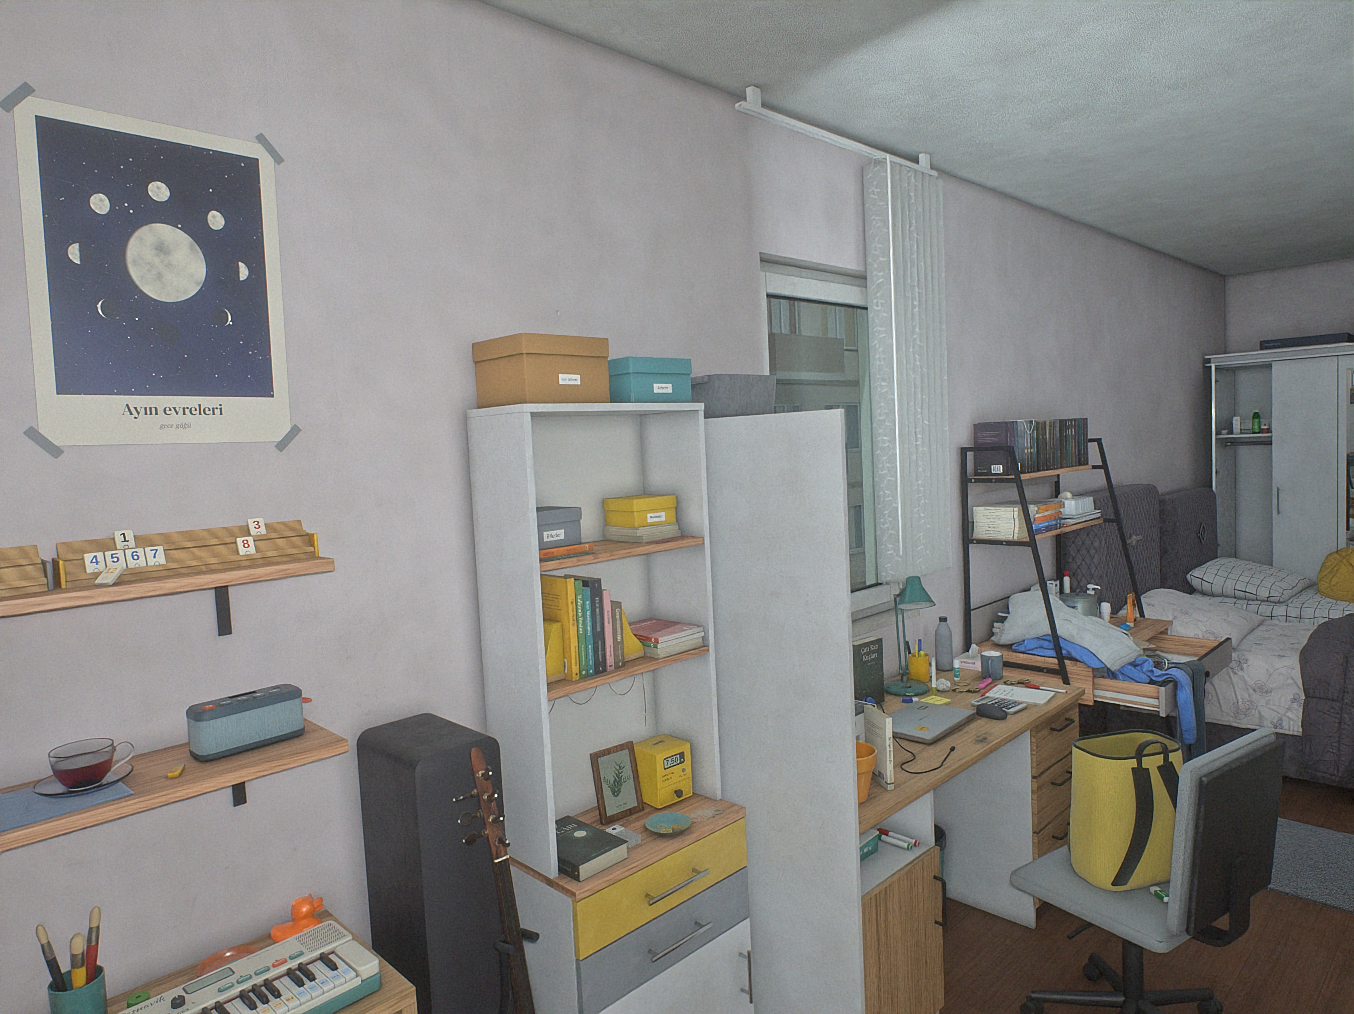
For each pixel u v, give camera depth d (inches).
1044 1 85.70
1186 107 116.90
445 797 66.32
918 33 91.36
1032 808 113.26
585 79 89.42
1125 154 136.38
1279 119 123.39
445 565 78.97
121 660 61.17
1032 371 166.19
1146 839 86.54
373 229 73.72
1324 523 228.51
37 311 57.45
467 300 80.16
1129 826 88.06
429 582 77.87
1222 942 83.47
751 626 89.06
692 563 90.30
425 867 65.40
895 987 88.96
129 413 61.27
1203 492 225.50
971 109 113.96
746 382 94.51
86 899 59.87
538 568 74.28
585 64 89.40
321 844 71.34
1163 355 221.15
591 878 75.57
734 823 87.52
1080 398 183.07
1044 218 169.10
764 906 91.01
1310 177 154.80
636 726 94.59
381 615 74.73
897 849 94.73
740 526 89.01
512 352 74.25
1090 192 158.03
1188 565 213.04
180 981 61.94
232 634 66.31
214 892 65.65
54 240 58.04
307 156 69.74
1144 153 136.32
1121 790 87.85
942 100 110.36
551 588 79.88
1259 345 255.76
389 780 68.12
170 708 63.39
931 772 94.27
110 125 60.19
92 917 57.58
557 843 79.29
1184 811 78.61
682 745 90.97
